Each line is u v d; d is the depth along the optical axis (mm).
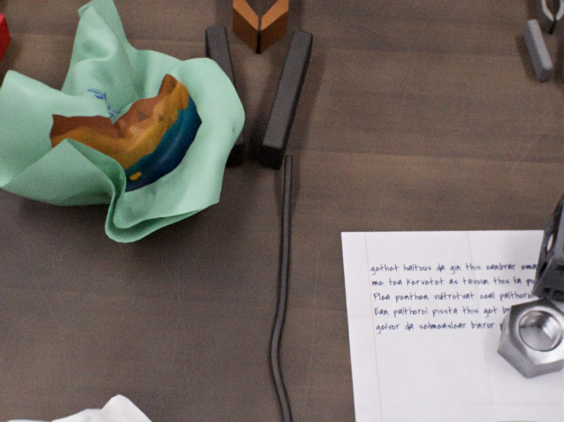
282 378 496
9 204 534
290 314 512
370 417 488
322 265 525
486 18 607
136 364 495
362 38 596
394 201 545
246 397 490
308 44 566
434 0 612
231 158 542
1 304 507
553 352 490
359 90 578
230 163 546
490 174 556
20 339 499
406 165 556
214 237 530
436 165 557
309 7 605
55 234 527
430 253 531
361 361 501
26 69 574
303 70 559
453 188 551
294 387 494
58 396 486
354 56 589
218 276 520
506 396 496
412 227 538
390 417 489
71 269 518
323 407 490
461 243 535
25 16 592
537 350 491
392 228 537
